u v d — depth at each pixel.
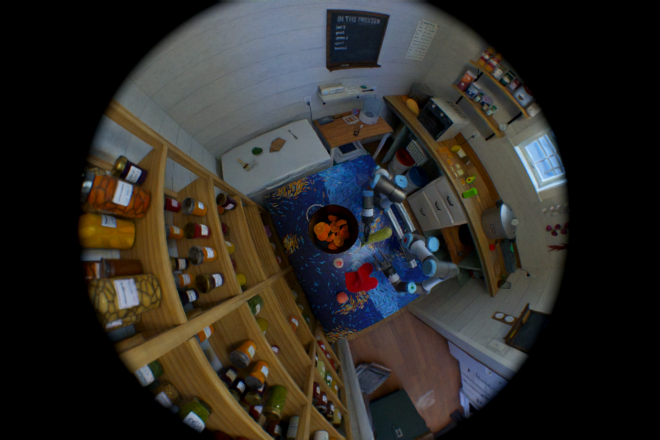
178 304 0.200
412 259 0.839
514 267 0.719
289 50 0.541
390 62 0.770
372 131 1.228
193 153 0.773
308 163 1.028
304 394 0.390
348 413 0.495
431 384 1.248
